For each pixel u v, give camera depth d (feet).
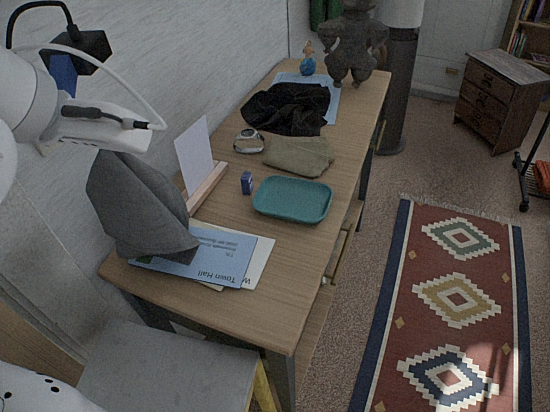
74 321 1.862
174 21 2.182
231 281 1.879
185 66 2.447
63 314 1.770
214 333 2.125
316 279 1.916
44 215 1.598
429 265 4.978
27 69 0.833
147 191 1.568
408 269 4.952
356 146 2.757
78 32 1.039
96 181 1.463
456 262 4.982
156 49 2.104
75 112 0.936
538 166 5.779
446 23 6.971
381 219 5.681
